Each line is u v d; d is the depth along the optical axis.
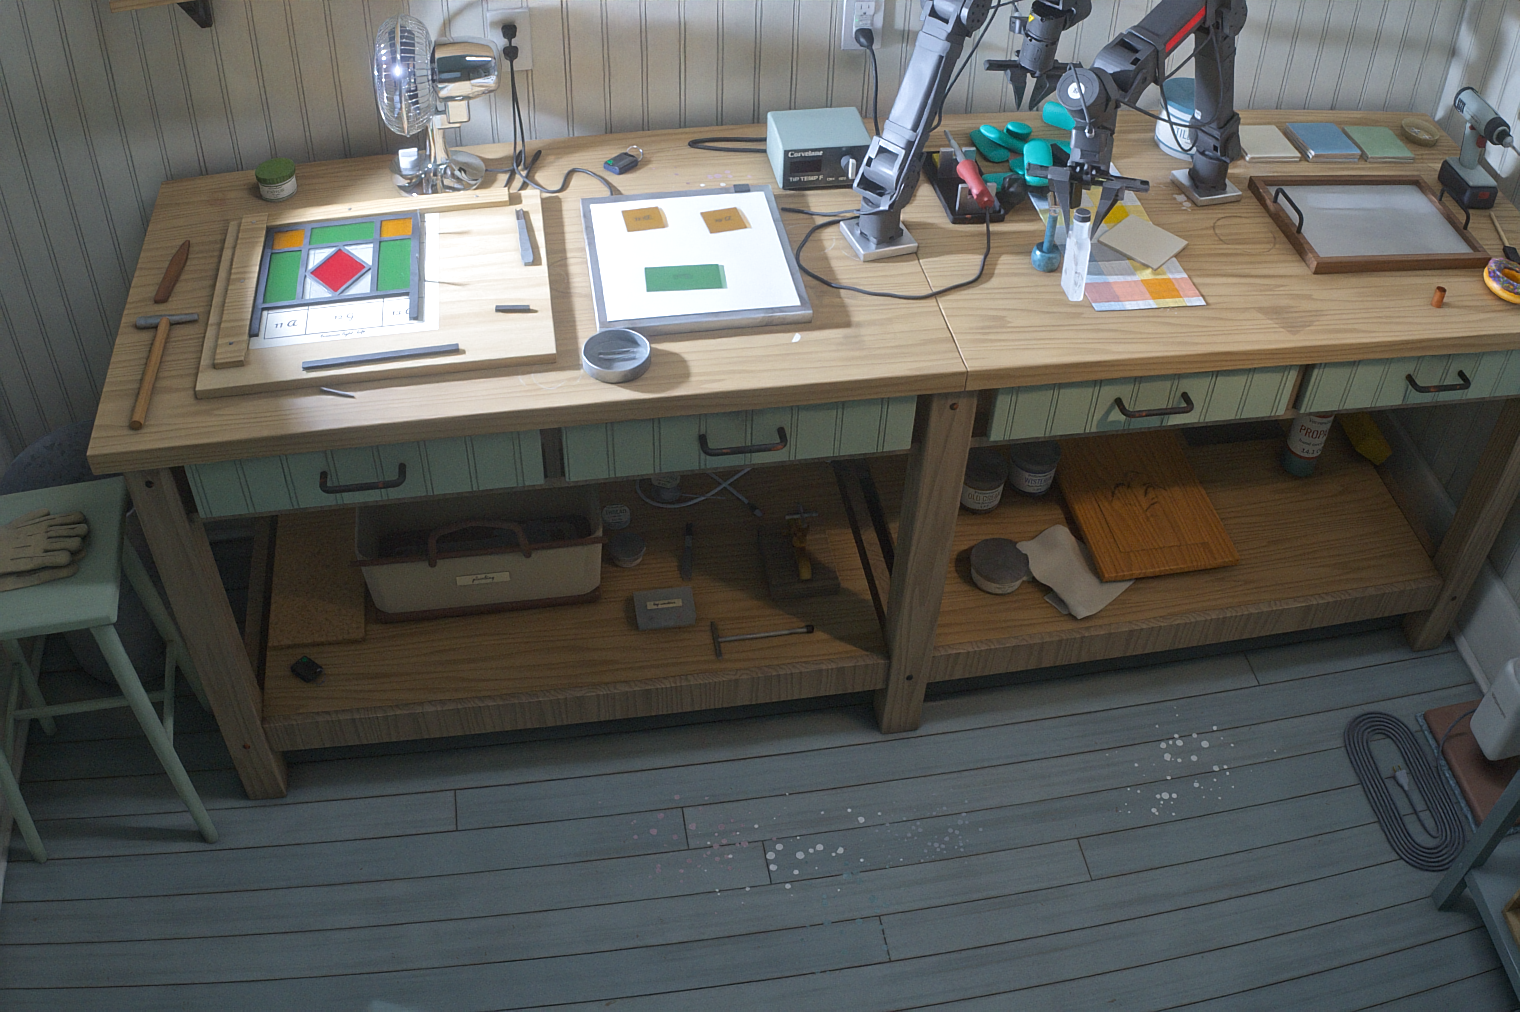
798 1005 2.177
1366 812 2.423
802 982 2.207
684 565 2.571
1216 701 2.614
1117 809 2.442
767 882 2.340
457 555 2.354
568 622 2.480
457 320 1.980
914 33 2.363
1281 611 2.523
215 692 2.214
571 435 1.954
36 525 2.036
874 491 2.746
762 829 2.416
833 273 2.099
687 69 2.352
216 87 2.223
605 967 2.221
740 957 2.239
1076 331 2.012
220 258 2.125
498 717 2.375
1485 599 2.613
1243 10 1.967
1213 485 2.748
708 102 2.403
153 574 2.470
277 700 2.342
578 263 2.110
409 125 2.112
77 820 2.376
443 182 2.229
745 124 2.414
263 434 1.834
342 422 1.852
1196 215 2.247
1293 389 2.130
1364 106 2.583
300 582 2.519
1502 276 2.108
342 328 1.966
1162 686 2.641
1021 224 2.207
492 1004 2.167
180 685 2.608
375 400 1.884
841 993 2.193
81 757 2.476
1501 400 2.531
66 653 2.652
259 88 2.240
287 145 2.325
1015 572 2.510
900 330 2.004
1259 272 2.136
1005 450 2.811
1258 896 2.306
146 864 2.321
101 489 2.128
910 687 2.473
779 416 1.988
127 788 2.433
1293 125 2.450
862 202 2.104
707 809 2.444
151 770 2.464
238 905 2.274
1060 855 2.376
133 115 2.226
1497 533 2.465
